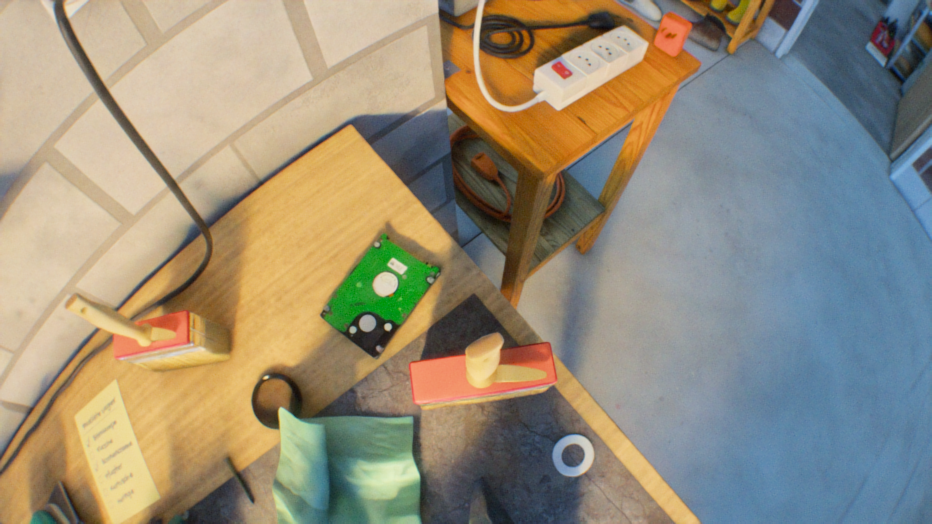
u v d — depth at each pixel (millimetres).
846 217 1381
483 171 1064
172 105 302
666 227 1365
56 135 220
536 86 543
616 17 604
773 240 1343
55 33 160
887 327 1193
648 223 1371
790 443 1078
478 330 379
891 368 1128
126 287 404
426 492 329
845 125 1588
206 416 350
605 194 1019
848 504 957
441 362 294
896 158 1531
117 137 276
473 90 559
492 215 1015
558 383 361
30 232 246
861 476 989
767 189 1424
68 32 105
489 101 528
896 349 1154
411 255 397
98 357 369
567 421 349
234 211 430
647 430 1133
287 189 438
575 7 636
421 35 452
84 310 225
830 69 1762
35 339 314
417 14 421
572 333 1245
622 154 866
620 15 631
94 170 277
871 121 1622
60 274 307
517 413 352
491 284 395
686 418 1138
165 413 350
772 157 1483
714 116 1554
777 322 1232
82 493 306
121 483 317
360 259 406
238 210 431
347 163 447
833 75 1742
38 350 326
